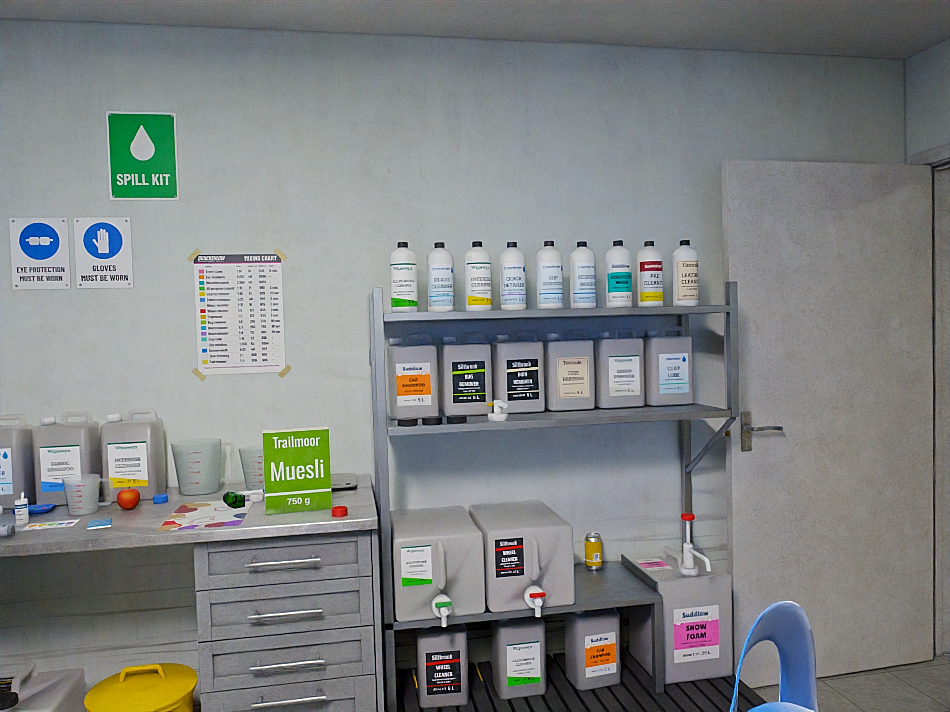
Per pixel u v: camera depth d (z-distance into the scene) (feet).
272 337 8.191
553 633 8.921
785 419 8.826
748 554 8.773
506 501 8.757
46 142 7.706
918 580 9.327
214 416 8.110
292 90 8.149
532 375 8.110
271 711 6.480
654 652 7.834
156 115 7.890
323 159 8.235
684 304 8.050
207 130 7.998
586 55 8.758
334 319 8.316
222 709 6.376
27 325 7.731
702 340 9.155
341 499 7.215
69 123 7.741
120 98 7.825
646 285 8.042
